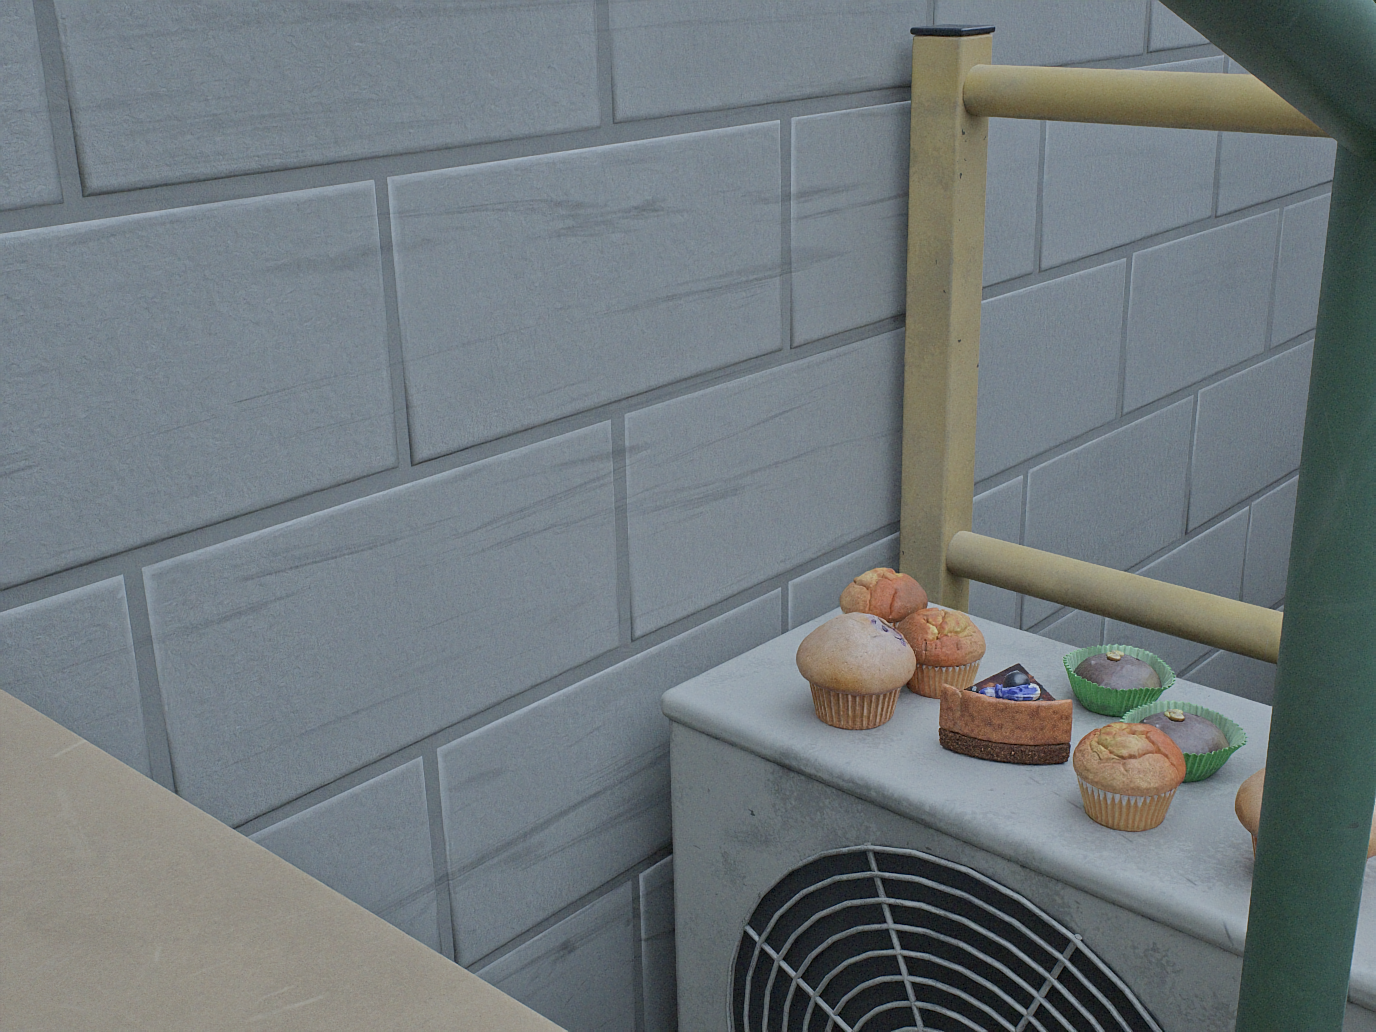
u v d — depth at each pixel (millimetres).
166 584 938
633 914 1343
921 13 1369
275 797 1032
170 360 908
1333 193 428
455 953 1191
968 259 1385
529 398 1123
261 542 981
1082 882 997
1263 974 499
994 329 1569
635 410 1210
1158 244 1795
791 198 1294
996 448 1621
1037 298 1618
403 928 1143
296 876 529
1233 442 2070
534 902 1242
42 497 869
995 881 1049
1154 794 1007
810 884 1174
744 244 1260
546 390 1133
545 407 1136
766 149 1255
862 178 1356
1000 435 1622
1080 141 1614
